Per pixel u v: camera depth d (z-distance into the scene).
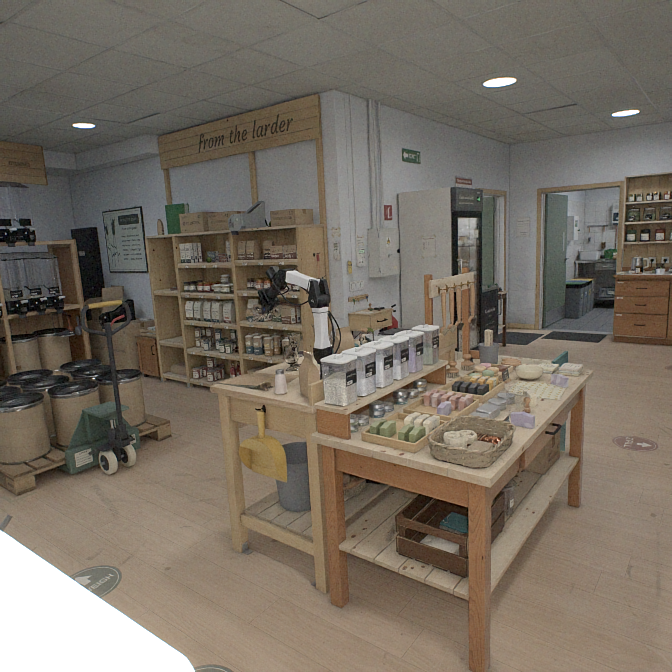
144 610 2.266
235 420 2.515
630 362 5.879
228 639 2.075
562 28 3.314
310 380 2.227
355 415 2.121
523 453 2.014
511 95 4.941
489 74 4.236
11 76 3.674
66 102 4.397
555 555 2.499
